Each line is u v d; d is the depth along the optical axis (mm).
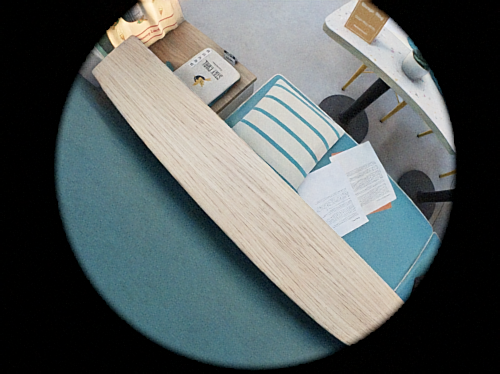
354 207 693
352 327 163
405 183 1140
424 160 1196
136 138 245
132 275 70
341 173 715
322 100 1238
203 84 727
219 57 748
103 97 247
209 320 85
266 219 182
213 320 87
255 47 1327
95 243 65
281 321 148
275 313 154
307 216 183
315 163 657
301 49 1331
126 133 222
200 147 194
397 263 655
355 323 164
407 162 1191
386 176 714
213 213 183
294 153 616
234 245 234
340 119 1171
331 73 1298
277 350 102
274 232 180
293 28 1368
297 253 177
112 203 97
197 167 190
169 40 804
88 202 79
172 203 176
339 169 718
